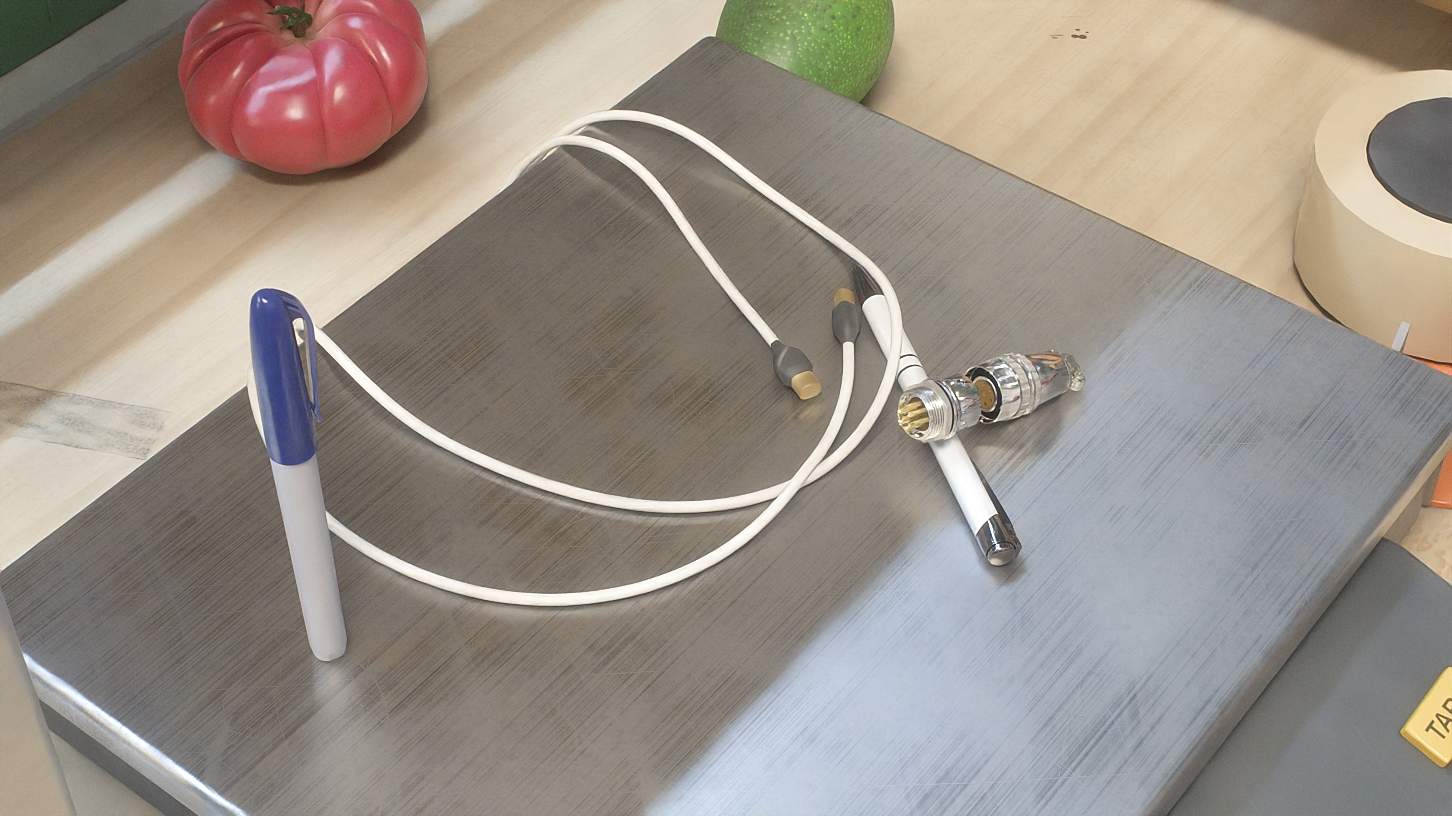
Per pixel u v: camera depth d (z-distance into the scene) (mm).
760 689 660
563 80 975
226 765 641
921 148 831
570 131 846
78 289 884
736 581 688
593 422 735
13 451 824
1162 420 735
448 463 722
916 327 765
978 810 630
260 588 686
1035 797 633
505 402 741
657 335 763
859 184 817
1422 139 857
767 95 853
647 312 771
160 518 706
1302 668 688
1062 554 695
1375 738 680
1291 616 678
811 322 767
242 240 904
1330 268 854
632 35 998
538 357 756
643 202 811
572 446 727
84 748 706
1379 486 715
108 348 861
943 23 1003
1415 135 859
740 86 857
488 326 766
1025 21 1004
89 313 874
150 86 973
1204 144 945
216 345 862
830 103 850
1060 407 739
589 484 716
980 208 808
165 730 650
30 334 866
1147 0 1015
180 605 682
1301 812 660
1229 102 964
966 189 815
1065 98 966
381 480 717
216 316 873
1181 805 653
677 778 638
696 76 862
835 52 904
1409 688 692
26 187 927
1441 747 679
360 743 646
